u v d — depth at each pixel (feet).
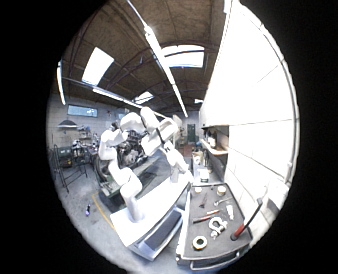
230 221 0.603
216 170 3.397
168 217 2.674
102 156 1.078
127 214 1.097
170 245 1.299
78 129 5.517
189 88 14.349
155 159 8.370
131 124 1.117
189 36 3.884
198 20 2.070
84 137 6.541
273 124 0.357
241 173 1.276
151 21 2.467
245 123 1.299
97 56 3.010
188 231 0.755
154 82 12.652
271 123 0.411
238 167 1.491
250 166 0.957
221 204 1.199
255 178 0.680
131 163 5.502
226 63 1.670
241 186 1.114
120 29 2.044
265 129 0.579
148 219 1.146
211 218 0.922
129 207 0.988
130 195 1.032
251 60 0.531
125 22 1.745
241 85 1.227
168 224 2.232
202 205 1.371
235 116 1.814
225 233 0.403
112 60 5.055
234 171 1.688
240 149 1.517
